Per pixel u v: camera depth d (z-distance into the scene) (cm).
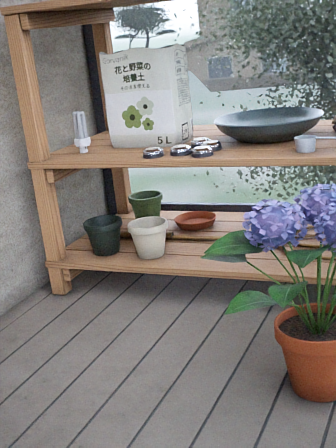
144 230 153.0
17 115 161.8
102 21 175.2
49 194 158.0
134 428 108.0
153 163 142.8
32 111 151.2
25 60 147.7
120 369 127.1
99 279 174.1
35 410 116.4
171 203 198.1
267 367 121.9
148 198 179.1
